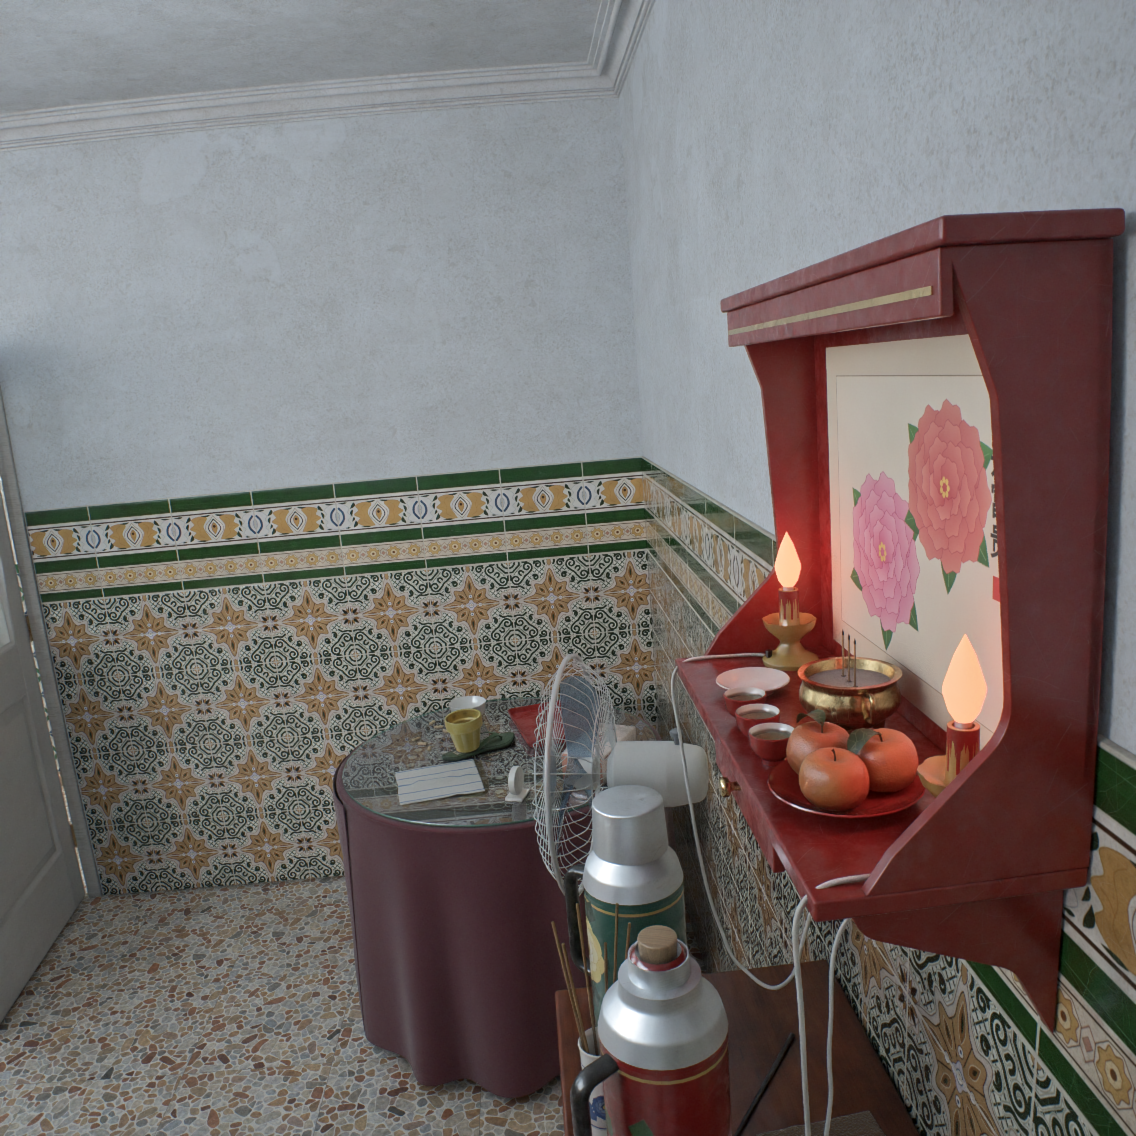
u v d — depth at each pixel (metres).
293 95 2.825
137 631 3.197
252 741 3.301
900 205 0.947
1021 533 0.630
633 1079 0.880
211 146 2.907
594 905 1.180
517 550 3.221
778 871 0.870
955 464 0.831
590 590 3.265
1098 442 0.621
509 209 3.003
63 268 2.952
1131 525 0.624
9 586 3.069
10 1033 2.619
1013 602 0.640
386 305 3.040
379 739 2.771
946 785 0.735
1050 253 0.593
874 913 0.683
